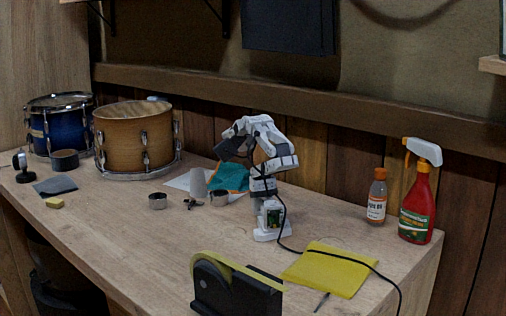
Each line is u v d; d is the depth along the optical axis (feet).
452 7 2.759
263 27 3.571
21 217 5.548
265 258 2.939
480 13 2.623
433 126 2.952
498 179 2.883
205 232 3.291
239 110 4.427
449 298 3.296
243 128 3.331
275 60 3.977
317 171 3.961
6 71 5.055
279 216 3.088
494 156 2.675
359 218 3.463
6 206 5.342
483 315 3.089
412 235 3.025
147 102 4.838
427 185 2.939
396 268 2.754
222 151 3.326
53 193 3.877
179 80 4.712
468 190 3.014
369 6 3.212
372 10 3.205
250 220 3.473
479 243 3.025
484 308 3.075
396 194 3.459
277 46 3.524
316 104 3.600
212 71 4.568
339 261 2.797
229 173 4.294
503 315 2.950
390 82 3.270
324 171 3.908
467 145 2.802
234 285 2.135
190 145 5.099
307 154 3.991
